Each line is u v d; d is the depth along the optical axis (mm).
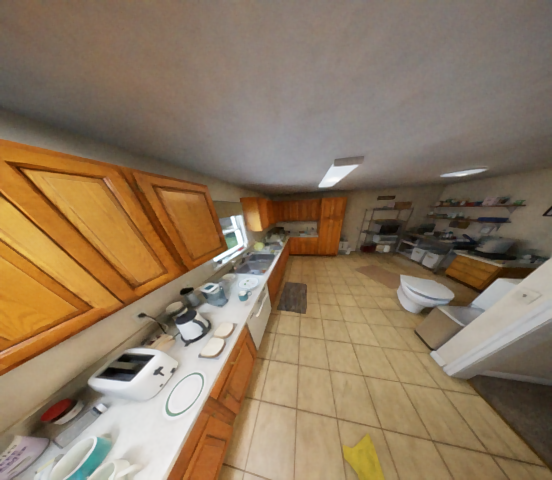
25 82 358
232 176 1438
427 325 1354
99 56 308
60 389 552
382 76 388
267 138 699
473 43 317
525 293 742
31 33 265
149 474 402
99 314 460
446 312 1186
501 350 839
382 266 3136
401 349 1341
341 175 1398
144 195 599
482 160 1280
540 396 982
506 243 1896
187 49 302
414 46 317
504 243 1905
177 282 1062
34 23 251
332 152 921
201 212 910
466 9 260
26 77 346
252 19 260
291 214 3648
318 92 432
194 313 815
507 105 535
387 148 898
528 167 1679
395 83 413
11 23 250
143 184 580
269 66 347
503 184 2148
